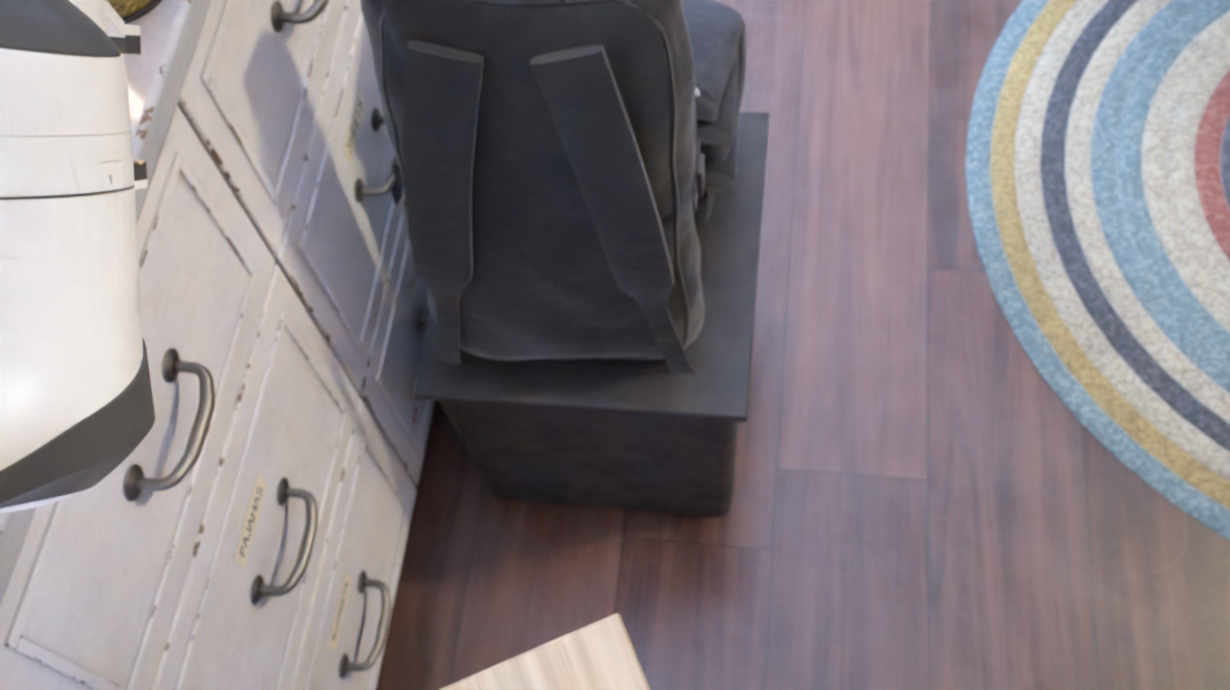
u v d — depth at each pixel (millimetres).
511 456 1500
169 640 939
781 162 1875
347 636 1332
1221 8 1940
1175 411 1647
